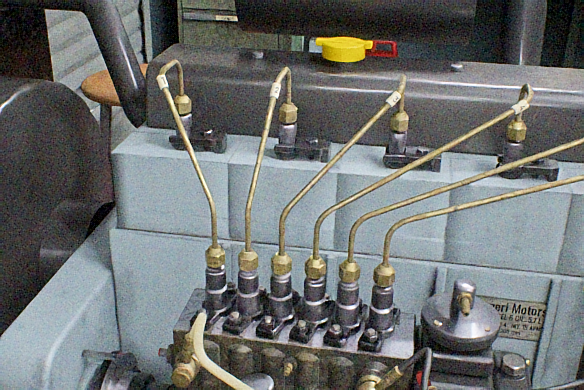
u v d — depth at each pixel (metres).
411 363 0.682
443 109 0.838
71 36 2.072
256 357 0.742
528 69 0.895
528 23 0.960
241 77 0.871
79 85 2.152
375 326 0.734
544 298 0.806
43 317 0.811
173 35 3.154
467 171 0.805
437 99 0.836
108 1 0.996
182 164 0.826
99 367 0.868
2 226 0.907
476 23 3.052
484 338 0.692
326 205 0.816
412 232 0.811
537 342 0.832
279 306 0.744
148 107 0.901
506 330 0.832
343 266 0.717
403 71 0.877
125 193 0.856
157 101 0.896
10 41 1.096
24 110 0.955
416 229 0.809
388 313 0.727
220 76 0.874
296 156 0.839
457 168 0.813
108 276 0.894
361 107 0.854
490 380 0.712
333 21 0.976
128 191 0.854
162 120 0.903
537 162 0.780
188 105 0.826
